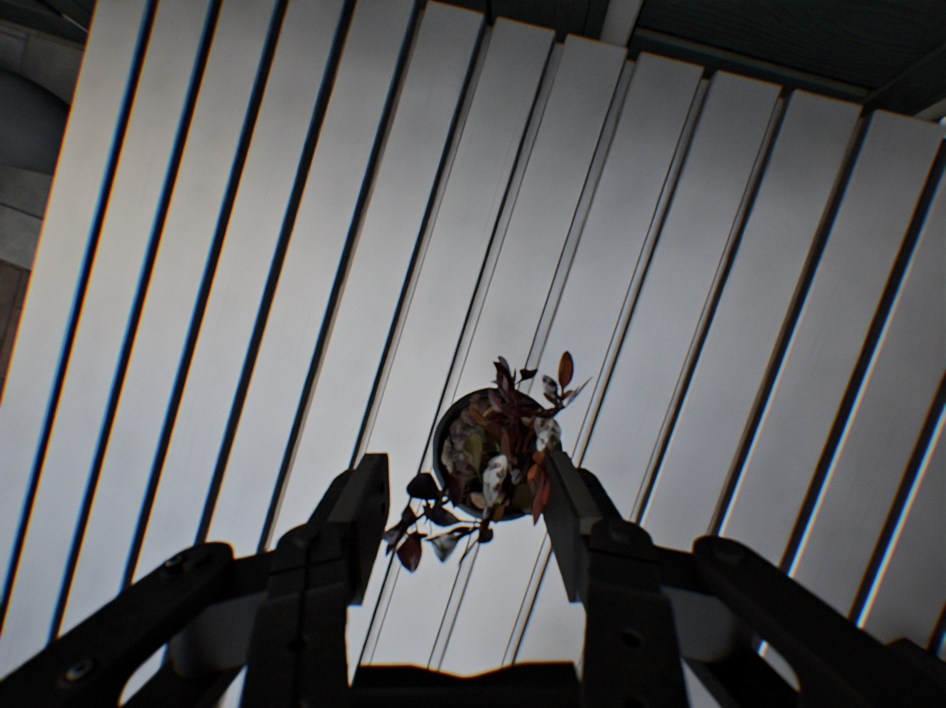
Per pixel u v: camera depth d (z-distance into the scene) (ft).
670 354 1.002
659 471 1.019
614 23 1.386
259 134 1.096
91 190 1.154
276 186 1.096
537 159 1.020
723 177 0.976
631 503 1.025
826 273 0.959
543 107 1.053
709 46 1.383
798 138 0.955
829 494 0.975
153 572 0.240
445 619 1.128
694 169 0.982
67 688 0.174
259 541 1.139
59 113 3.263
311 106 1.078
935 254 0.933
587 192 1.048
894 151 0.935
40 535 1.211
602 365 1.021
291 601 0.199
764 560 0.251
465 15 1.027
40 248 1.178
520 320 1.039
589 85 1.001
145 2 1.118
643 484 1.058
